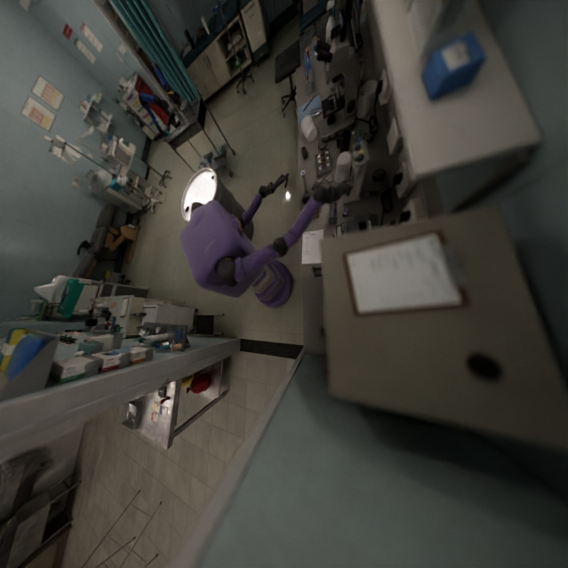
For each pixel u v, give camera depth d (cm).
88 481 276.7
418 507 27.3
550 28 27.3
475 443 41.2
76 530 263.7
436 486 30.7
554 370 23.9
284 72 195.3
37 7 283.1
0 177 251.4
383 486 30.5
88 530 250.5
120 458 251.8
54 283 226.9
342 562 21.1
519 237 33.2
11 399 57.5
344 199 88.5
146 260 347.2
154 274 320.4
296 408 55.0
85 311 208.9
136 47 438.5
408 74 42.3
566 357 27.7
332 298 40.2
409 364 31.2
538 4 28.5
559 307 28.2
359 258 38.9
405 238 35.8
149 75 364.4
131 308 186.1
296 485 30.5
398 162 77.0
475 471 33.8
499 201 36.5
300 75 127.4
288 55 196.9
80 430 316.2
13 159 263.1
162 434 119.3
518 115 30.9
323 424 47.3
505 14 33.4
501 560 21.5
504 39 33.8
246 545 22.5
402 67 43.5
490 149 31.7
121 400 81.2
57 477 286.7
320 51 70.4
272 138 247.5
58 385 68.4
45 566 243.0
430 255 32.9
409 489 30.1
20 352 63.9
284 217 206.2
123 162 387.8
